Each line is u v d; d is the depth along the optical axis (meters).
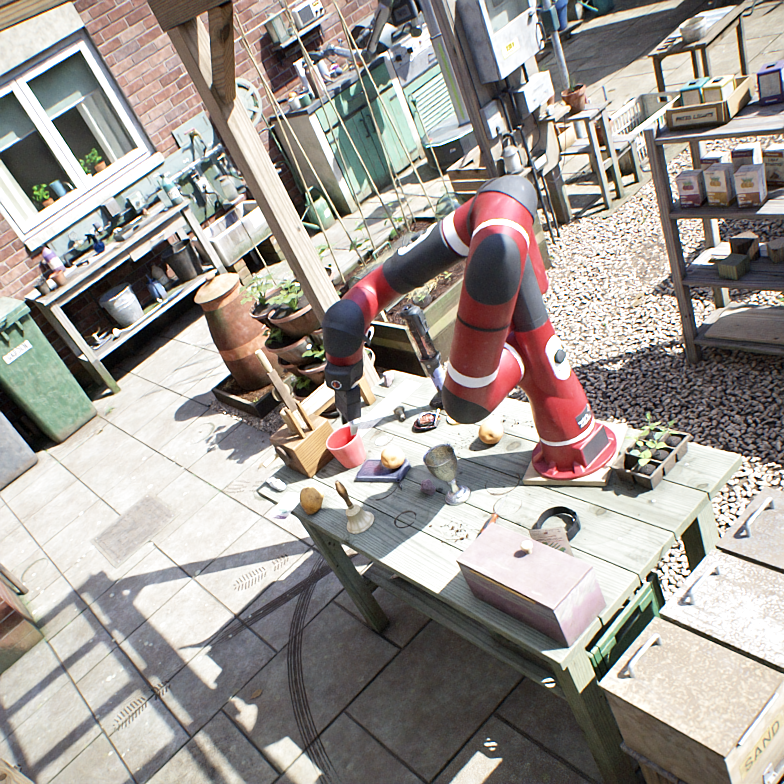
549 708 2.287
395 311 4.088
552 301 3.997
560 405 1.746
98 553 4.150
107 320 6.133
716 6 6.262
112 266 5.530
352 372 1.676
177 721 2.950
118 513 4.402
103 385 6.065
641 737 1.507
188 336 6.033
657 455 1.724
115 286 6.095
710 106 2.423
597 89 6.063
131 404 5.520
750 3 5.966
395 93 6.369
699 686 1.394
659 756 1.506
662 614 1.539
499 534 1.640
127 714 3.096
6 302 5.162
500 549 1.606
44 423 5.420
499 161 4.116
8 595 3.870
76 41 5.491
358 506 2.057
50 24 5.323
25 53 5.286
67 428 5.528
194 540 3.823
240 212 6.437
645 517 1.666
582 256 4.220
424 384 2.472
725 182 2.549
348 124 6.200
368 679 2.674
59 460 5.339
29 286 5.729
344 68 6.431
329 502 2.225
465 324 1.445
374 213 6.228
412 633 2.744
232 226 6.015
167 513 4.130
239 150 2.202
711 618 1.483
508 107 4.046
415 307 2.126
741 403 2.869
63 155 5.651
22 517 4.924
